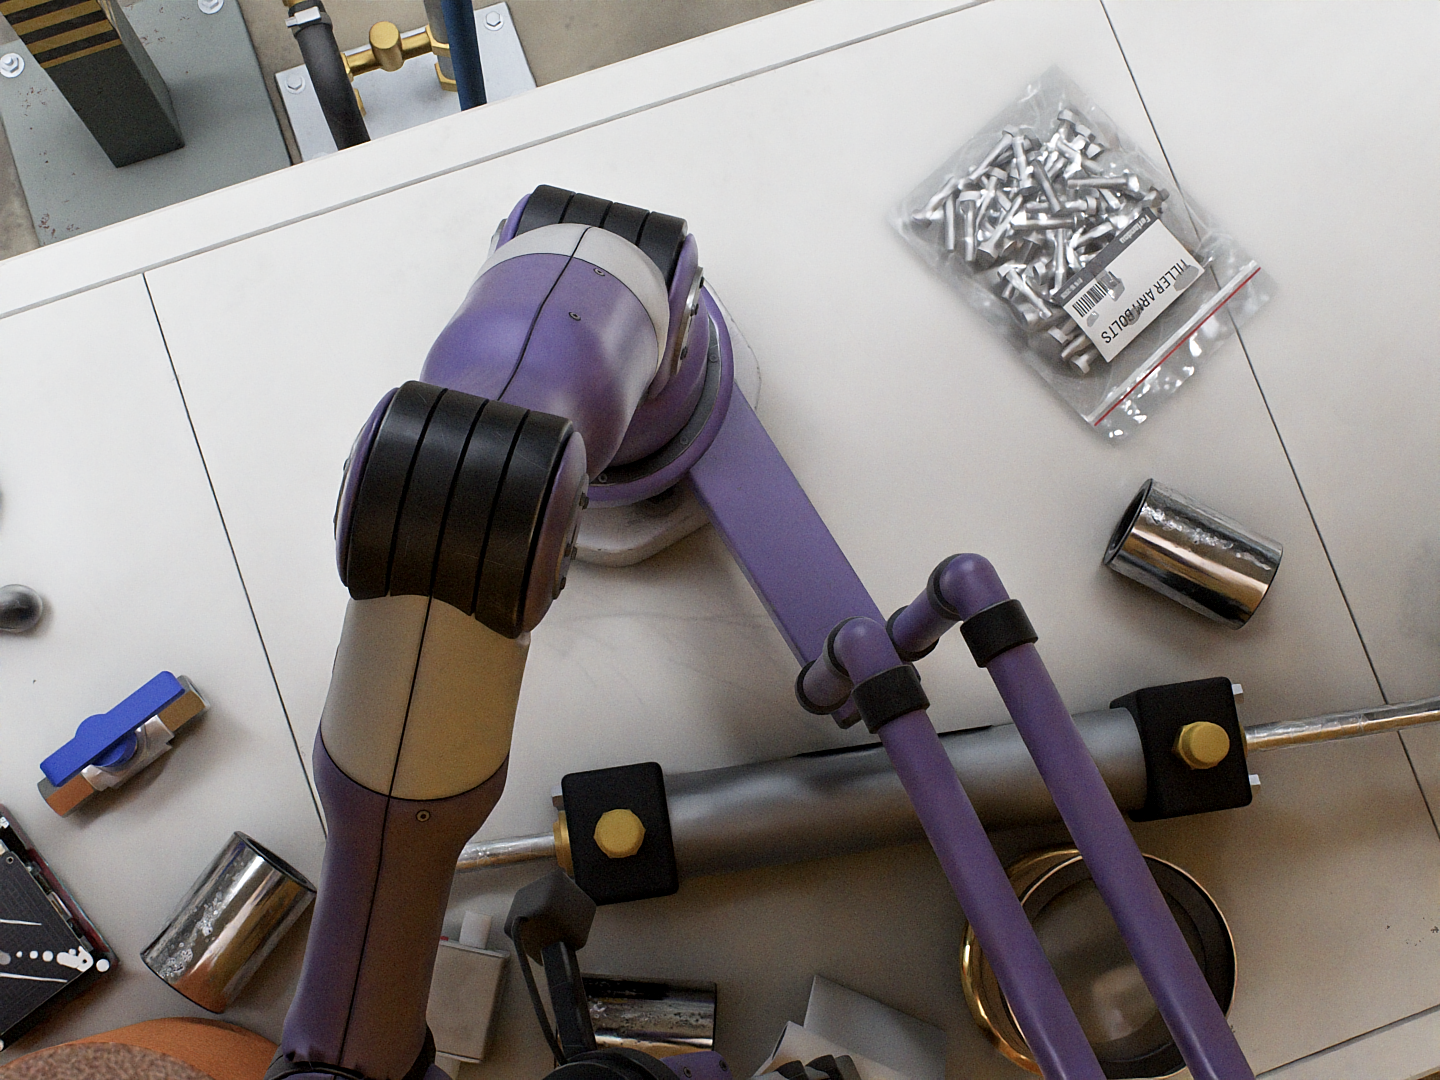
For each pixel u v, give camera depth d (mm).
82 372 1004
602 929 970
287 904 928
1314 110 1052
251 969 930
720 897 974
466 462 561
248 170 1983
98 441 998
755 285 1025
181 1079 804
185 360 1007
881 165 1038
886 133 1041
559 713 986
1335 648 1006
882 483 1011
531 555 566
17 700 976
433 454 561
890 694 701
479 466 561
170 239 1016
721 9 2038
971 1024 969
